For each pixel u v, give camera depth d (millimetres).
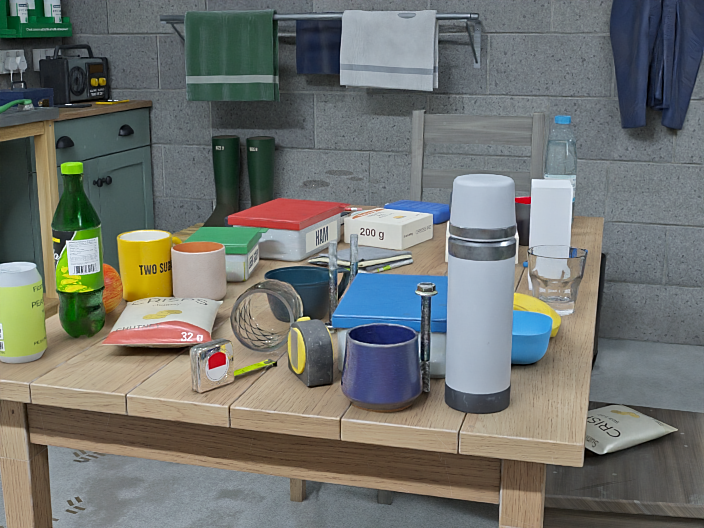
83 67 3733
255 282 1521
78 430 1137
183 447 1101
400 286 1212
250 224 1663
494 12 3413
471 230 954
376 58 3268
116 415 1117
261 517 2258
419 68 3238
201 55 3458
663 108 3237
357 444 1040
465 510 2288
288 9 3636
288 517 2258
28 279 1132
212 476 2467
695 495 1417
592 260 1661
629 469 1506
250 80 3417
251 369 1112
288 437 1061
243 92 3438
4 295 1121
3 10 3390
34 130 2898
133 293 1398
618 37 3242
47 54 3789
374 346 981
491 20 3422
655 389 3054
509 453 945
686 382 3113
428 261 1656
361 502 2330
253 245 1552
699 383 3103
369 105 3627
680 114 3262
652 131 3345
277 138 3769
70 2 3903
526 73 3429
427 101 3566
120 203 3722
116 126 3639
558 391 1058
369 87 3342
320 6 3597
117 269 3734
